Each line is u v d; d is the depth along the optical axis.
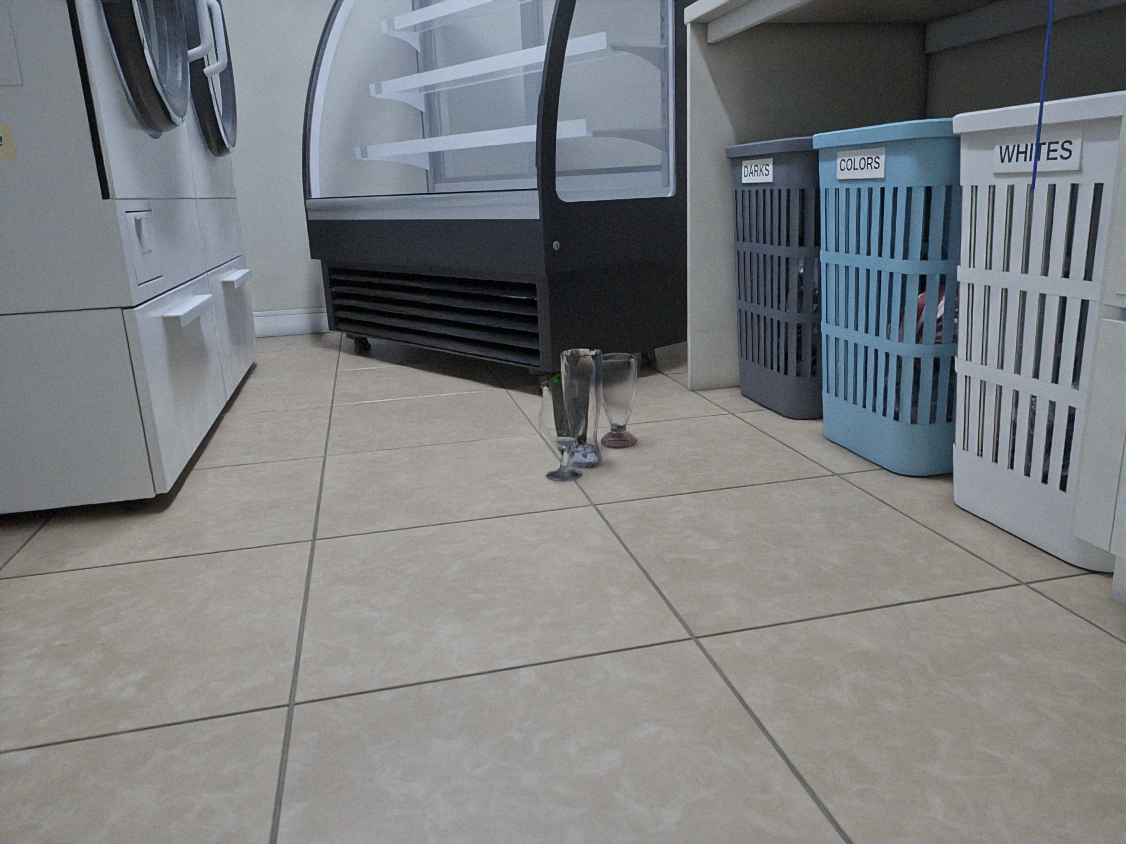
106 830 0.723
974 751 0.778
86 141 1.300
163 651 1.009
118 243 1.345
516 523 1.355
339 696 0.906
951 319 1.401
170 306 1.617
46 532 1.397
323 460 1.725
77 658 1.001
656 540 1.268
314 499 1.500
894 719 0.828
